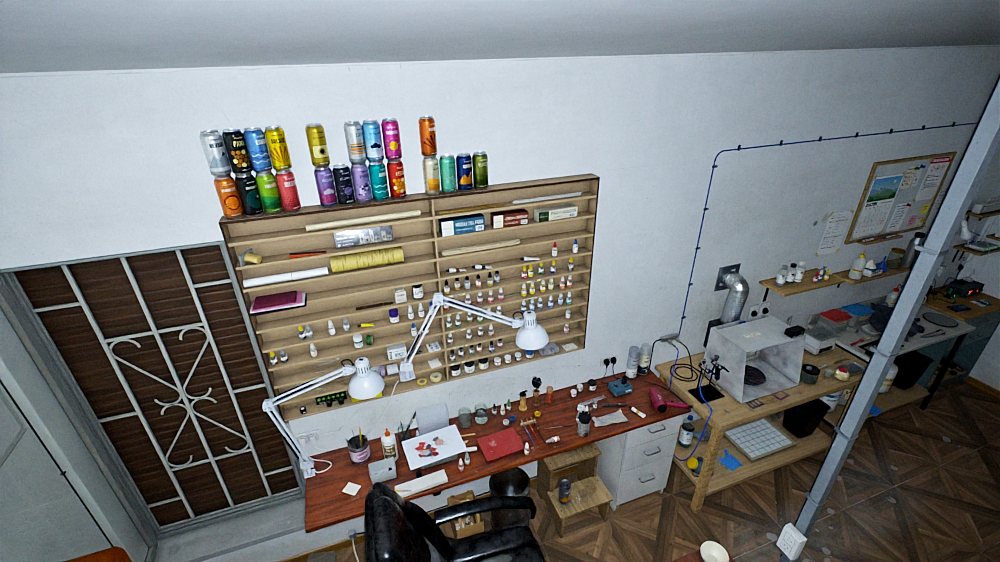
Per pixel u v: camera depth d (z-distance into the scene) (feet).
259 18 2.825
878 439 11.222
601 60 6.491
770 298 10.257
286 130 5.518
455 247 6.970
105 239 5.366
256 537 8.134
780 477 10.295
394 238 6.543
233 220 5.513
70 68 4.437
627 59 6.618
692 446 10.374
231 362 7.355
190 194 5.465
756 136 8.073
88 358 6.586
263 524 8.354
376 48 4.389
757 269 9.664
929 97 9.171
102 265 6.135
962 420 11.731
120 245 5.446
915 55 8.538
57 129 4.788
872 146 9.224
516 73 6.162
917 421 11.725
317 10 2.713
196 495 8.228
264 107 5.337
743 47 6.529
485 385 8.441
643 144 7.341
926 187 10.380
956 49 8.841
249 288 5.949
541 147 6.756
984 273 12.235
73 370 6.585
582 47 5.336
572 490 9.256
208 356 7.182
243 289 5.927
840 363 9.730
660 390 9.069
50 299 6.098
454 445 7.549
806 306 10.875
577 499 9.072
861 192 9.735
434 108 5.995
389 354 7.141
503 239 7.199
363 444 7.792
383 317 7.070
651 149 7.435
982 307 11.636
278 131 5.288
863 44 7.259
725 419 8.349
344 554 8.894
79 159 4.959
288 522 8.381
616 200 7.638
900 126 9.251
